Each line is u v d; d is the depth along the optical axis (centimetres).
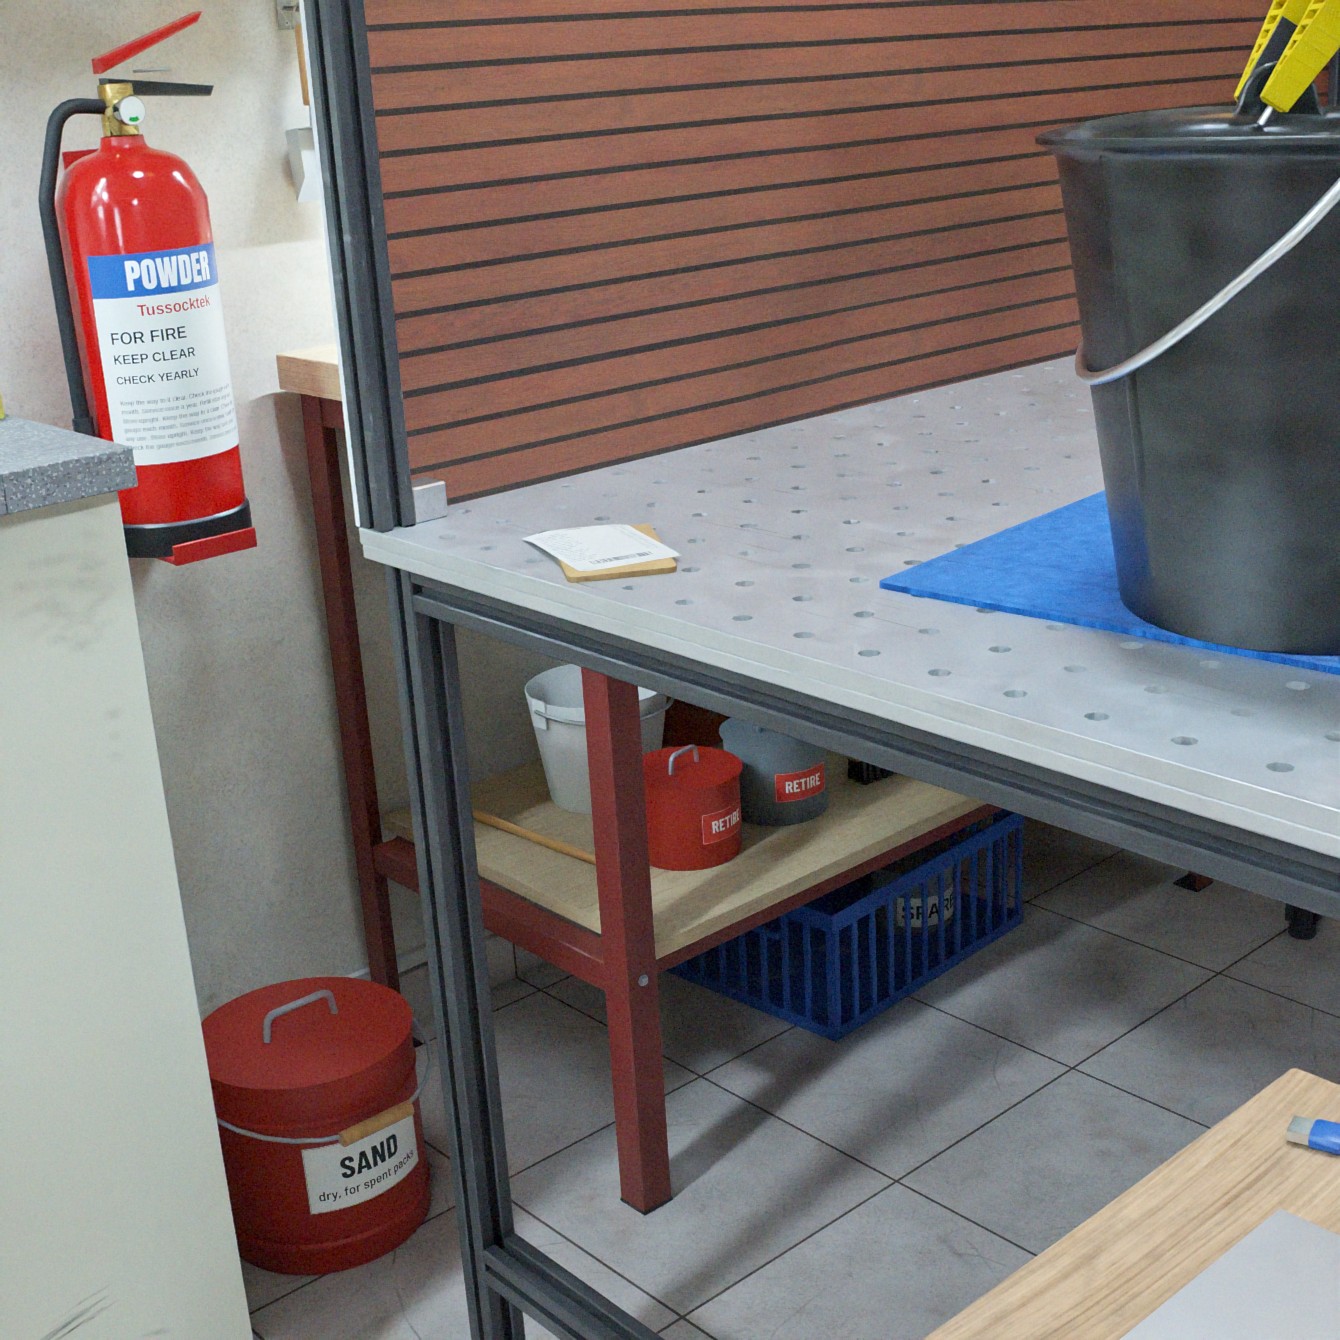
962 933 245.7
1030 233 178.4
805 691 102.5
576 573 118.3
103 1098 145.5
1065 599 107.4
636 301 147.6
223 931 211.6
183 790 204.3
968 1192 191.8
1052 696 93.4
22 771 135.3
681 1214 191.0
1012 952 240.9
